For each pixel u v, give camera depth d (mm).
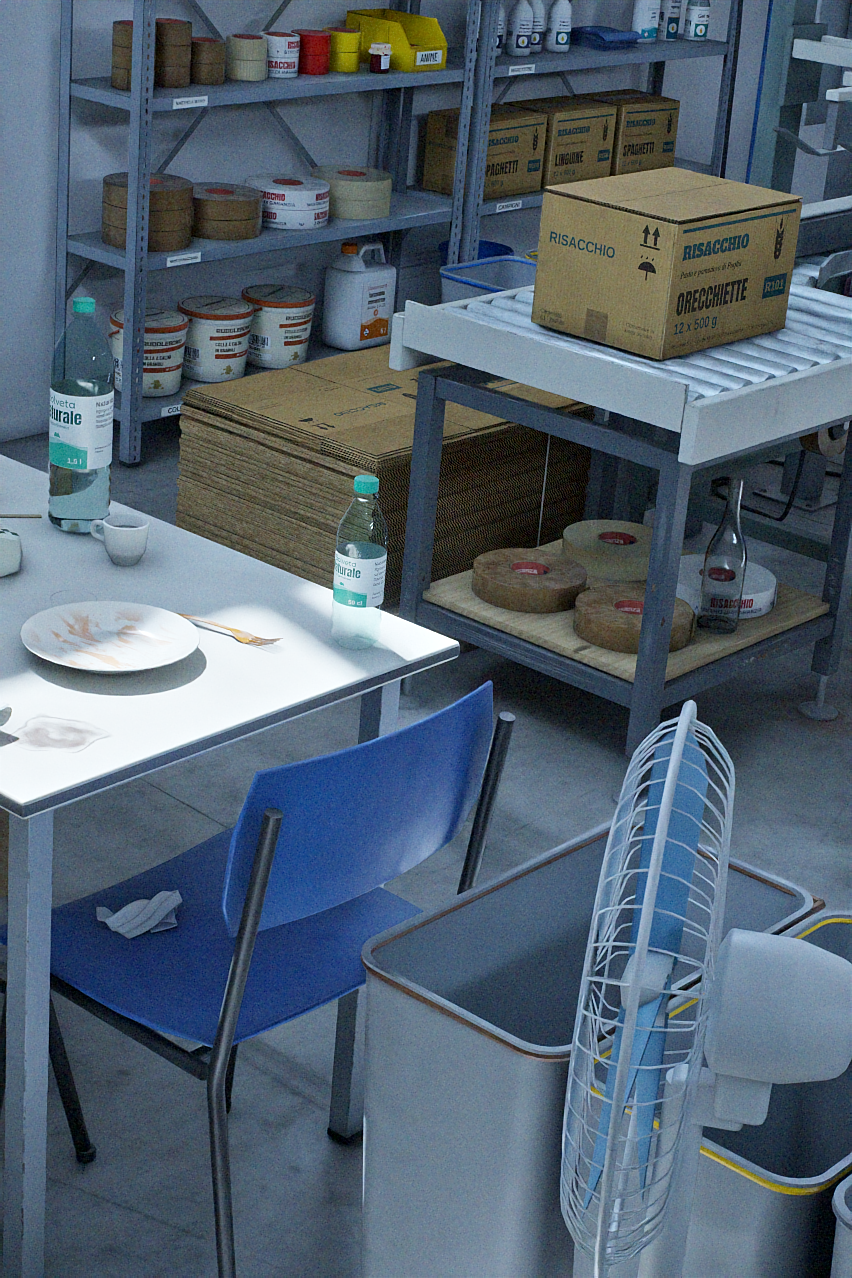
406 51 6059
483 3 6213
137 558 3045
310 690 2723
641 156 6997
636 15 6924
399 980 2363
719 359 4105
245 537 4718
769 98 5055
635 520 4999
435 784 2594
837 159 5576
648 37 6953
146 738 2566
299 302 6054
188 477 4793
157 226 5589
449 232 6414
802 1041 1603
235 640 2845
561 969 2728
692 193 4198
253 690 2710
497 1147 2340
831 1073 1622
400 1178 2458
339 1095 3132
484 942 2589
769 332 4345
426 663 2857
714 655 4263
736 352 4161
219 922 2783
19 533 3129
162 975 2654
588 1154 2256
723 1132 2518
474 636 4352
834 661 4591
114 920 2743
